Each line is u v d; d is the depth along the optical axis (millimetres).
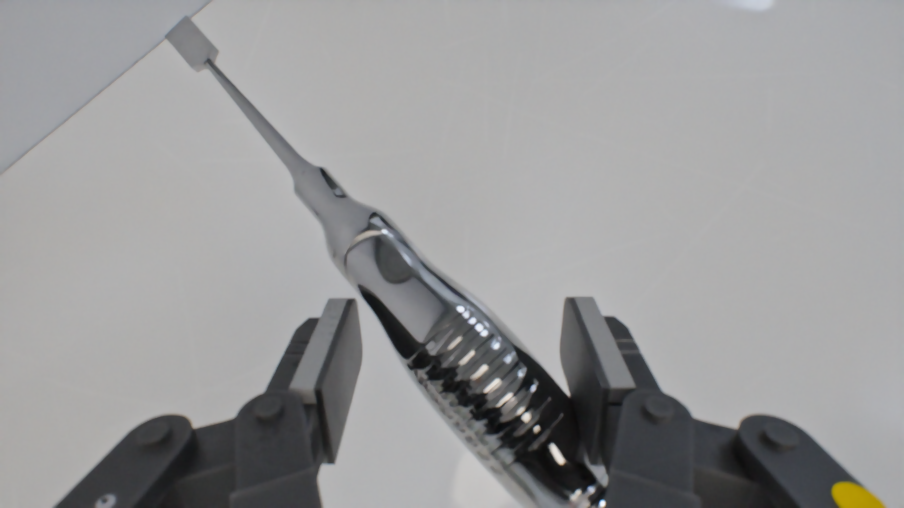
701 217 401
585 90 427
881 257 398
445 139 410
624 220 397
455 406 115
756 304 383
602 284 382
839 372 372
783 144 421
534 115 419
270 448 83
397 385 356
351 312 125
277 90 415
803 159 418
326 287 373
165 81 413
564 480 109
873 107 435
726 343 374
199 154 397
